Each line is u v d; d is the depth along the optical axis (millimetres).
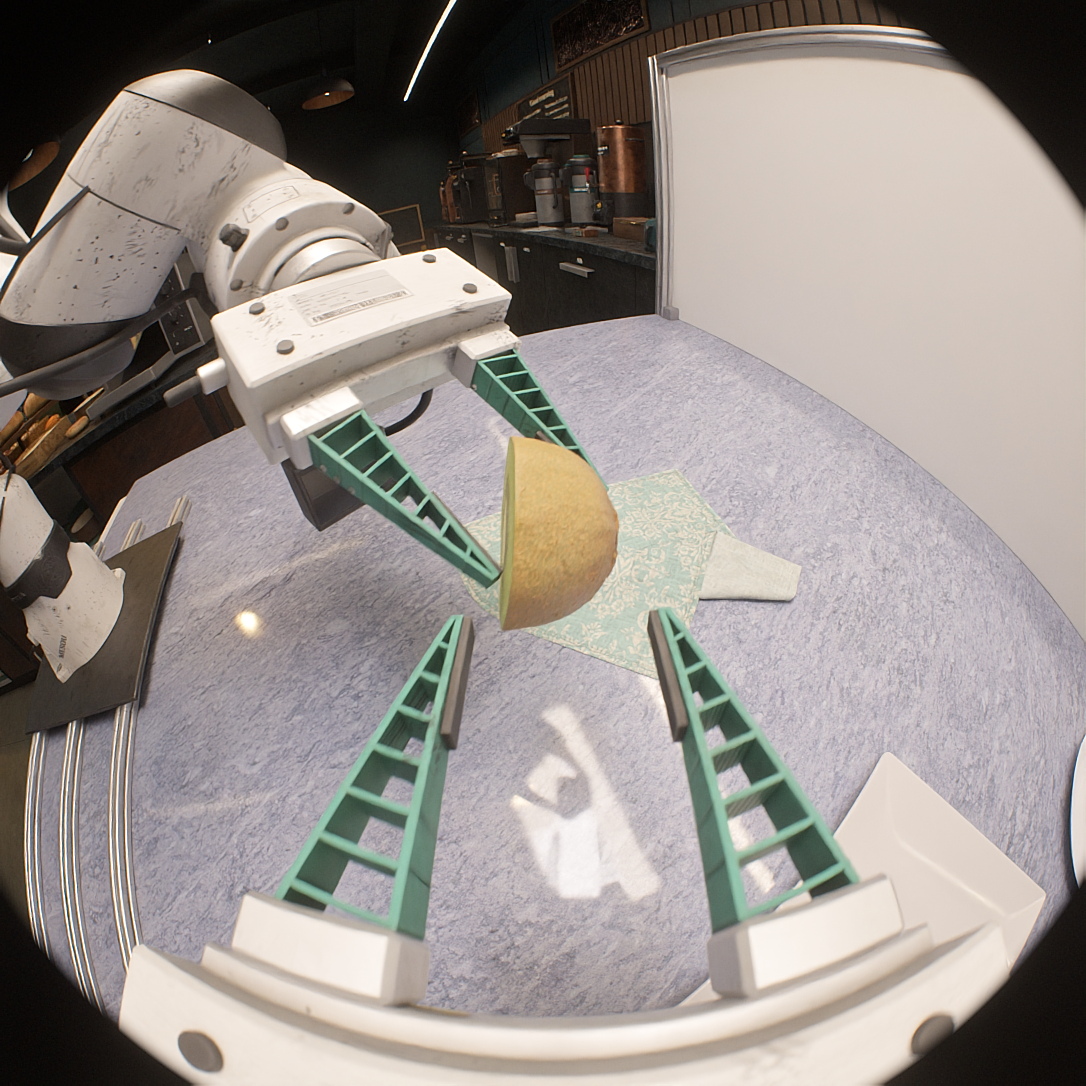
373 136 3569
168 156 76
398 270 146
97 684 291
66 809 187
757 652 312
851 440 507
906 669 272
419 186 4307
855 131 279
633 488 463
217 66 1061
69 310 88
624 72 1248
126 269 102
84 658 308
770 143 420
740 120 434
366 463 131
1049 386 214
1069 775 131
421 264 153
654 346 760
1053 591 264
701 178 599
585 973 168
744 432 530
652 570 366
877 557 360
